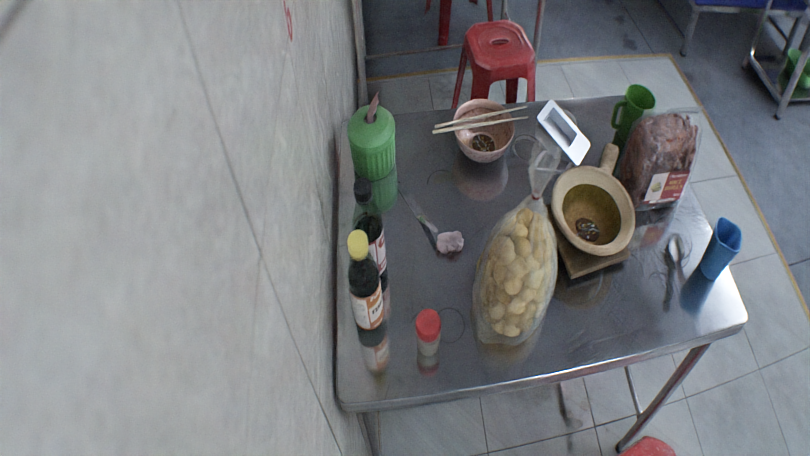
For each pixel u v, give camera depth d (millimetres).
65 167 157
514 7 2867
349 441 958
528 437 1450
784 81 2302
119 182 200
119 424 178
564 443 1428
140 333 207
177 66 275
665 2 2938
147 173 229
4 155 122
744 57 2594
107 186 189
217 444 286
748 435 1356
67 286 153
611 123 1086
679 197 953
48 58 147
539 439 1443
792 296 1638
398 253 950
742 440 1350
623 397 1496
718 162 2087
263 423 393
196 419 259
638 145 913
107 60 192
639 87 1071
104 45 189
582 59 2553
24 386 122
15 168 127
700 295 855
